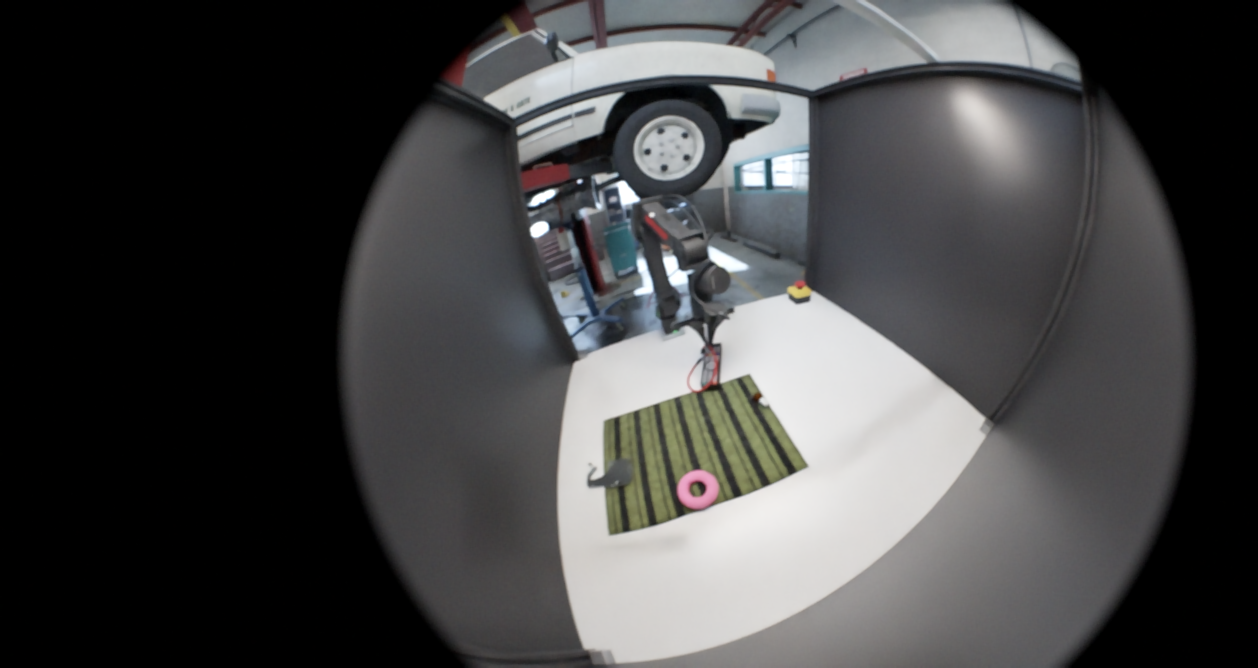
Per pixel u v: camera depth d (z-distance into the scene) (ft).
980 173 0.956
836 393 1.918
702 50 2.287
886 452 1.468
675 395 1.934
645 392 1.958
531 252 1.466
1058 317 0.776
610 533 1.016
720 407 1.818
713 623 0.705
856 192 2.089
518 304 1.282
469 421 0.565
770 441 1.581
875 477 1.337
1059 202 0.521
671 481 1.338
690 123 3.558
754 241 17.207
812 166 2.326
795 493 1.302
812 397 1.895
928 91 0.848
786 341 2.491
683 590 0.836
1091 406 0.168
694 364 2.240
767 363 2.229
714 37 5.703
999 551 0.194
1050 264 0.768
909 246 1.835
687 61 2.392
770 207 13.757
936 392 1.854
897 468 1.364
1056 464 0.207
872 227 2.120
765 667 0.268
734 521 1.171
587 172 3.529
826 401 1.857
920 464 1.359
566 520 1.016
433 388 0.351
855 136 1.719
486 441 0.656
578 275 6.186
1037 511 0.176
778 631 0.565
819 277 3.213
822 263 3.049
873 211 2.020
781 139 10.014
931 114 0.980
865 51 3.489
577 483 1.244
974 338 1.537
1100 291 0.240
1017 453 0.475
